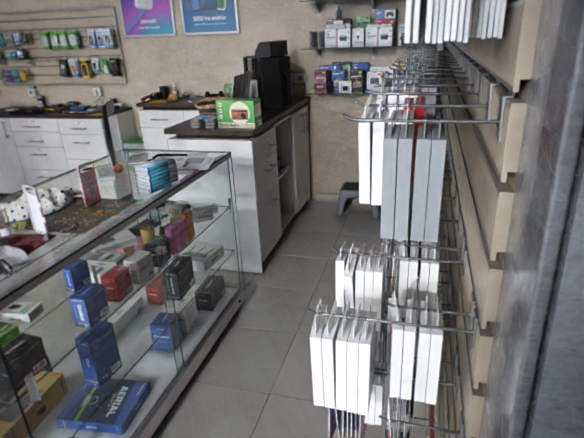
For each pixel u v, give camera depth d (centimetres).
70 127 427.2
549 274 31.9
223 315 246.6
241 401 207.7
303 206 433.1
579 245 29.4
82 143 425.3
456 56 125.9
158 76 439.5
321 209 424.2
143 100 408.2
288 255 340.6
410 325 58.0
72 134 430.1
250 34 402.4
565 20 29.3
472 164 70.5
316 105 411.1
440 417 103.2
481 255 54.5
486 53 62.1
